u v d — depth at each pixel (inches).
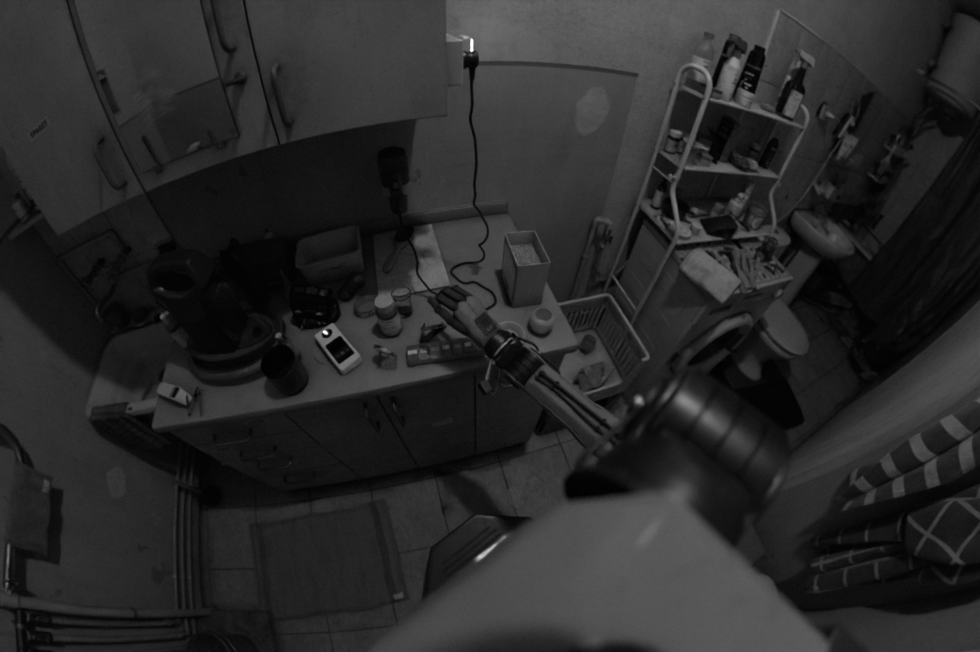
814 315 86.11
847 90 36.22
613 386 51.93
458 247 40.83
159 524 34.59
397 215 41.66
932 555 10.72
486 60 29.38
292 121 17.10
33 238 18.64
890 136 47.37
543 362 25.34
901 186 58.96
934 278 42.74
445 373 30.20
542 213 48.33
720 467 6.37
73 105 8.68
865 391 59.07
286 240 34.47
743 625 3.27
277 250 33.08
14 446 12.31
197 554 40.56
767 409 64.64
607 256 60.01
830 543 25.50
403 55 16.47
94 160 12.07
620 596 3.84
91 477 24.31
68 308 25.57
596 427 21.32
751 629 3.20
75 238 23.64
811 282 89.45
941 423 13.83
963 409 11.72
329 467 43.63
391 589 43.44
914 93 35.58
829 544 25.68
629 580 3.98
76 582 14.74
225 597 37.45
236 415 26.05
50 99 7.21
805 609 28.43
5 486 10.26
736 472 6.15
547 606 3.93
